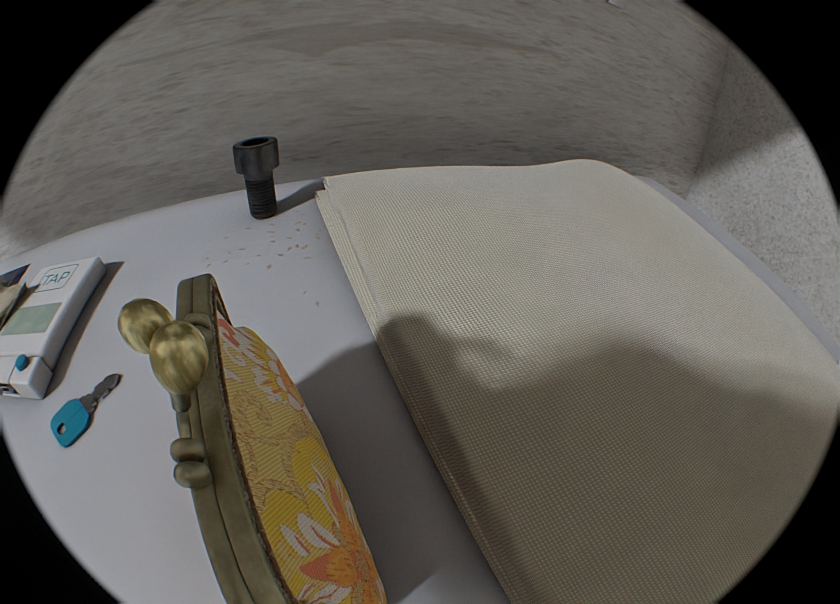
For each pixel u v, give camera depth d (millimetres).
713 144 409
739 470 110
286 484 59
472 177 263
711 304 196
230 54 216
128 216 259
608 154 402
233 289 192
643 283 209
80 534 79
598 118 360
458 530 109
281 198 275
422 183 248
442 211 225
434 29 250
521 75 303
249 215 254
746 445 120
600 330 174
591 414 137
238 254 217
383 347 161
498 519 106
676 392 146
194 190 295
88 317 166
